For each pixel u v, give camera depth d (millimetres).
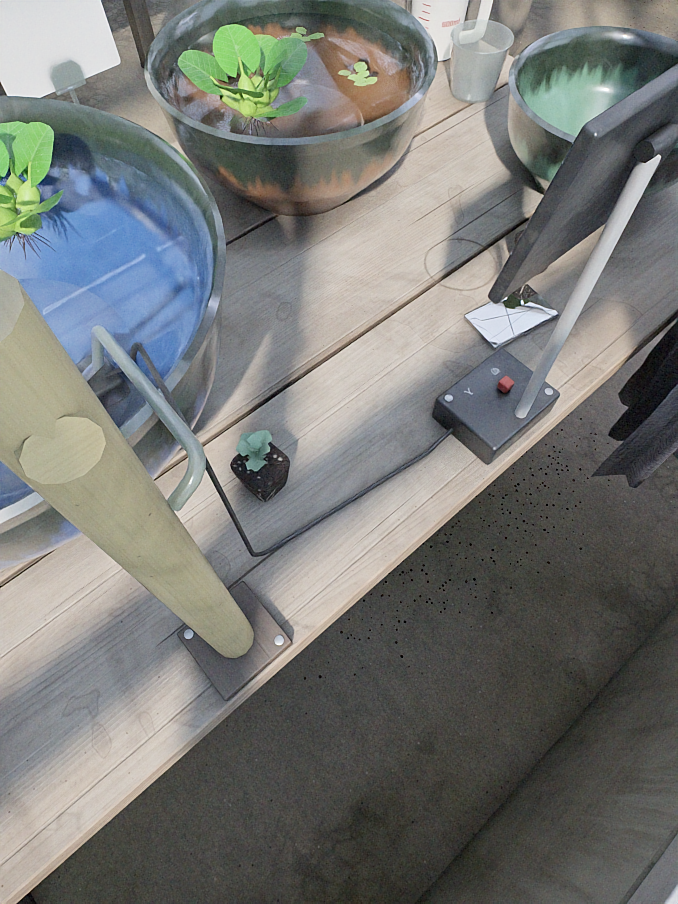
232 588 497
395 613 907
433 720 834
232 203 750
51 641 487
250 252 707
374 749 816
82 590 508
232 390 609
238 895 738
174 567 269
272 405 600
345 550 524
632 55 730
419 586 928
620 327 648
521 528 974
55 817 427
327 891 740
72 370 160
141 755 446
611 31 720
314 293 675
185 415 424
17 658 481
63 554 524
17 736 453
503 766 806
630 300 667
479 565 944
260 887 742
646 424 627
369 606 913
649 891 363
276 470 518
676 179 655
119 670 476
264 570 516
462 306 664
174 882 745
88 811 429
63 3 591
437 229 725
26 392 143
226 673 463
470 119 834
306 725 832
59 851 417
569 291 674
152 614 498
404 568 942
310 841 765
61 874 750
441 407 562
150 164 502
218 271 413
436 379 615
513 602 915
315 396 605
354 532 533
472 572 938
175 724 457
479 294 673
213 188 765
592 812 523
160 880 746
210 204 446
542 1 1814
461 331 646
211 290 404
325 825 773
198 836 768
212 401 603
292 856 757
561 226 335
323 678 862
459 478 559
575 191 300
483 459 560
